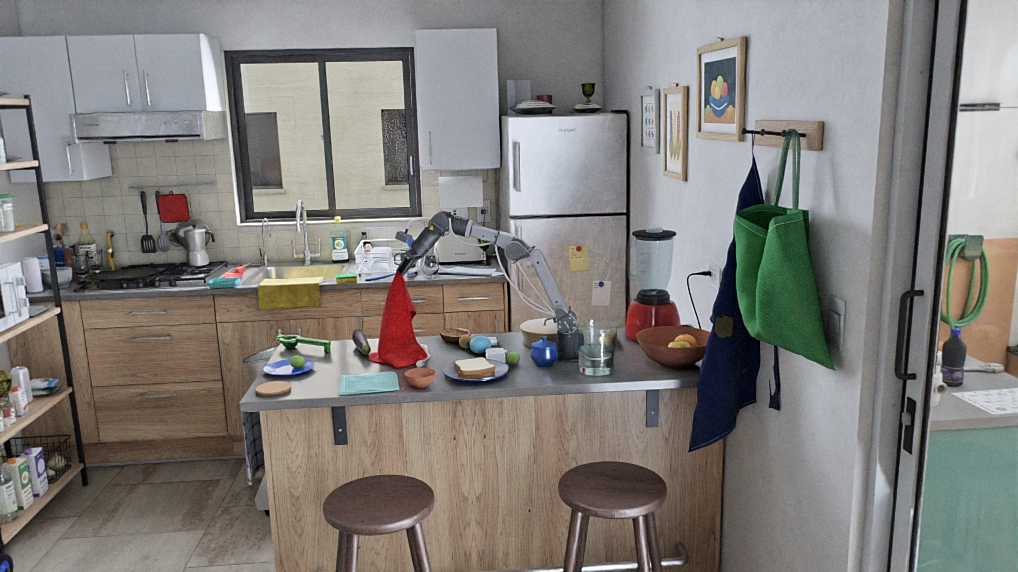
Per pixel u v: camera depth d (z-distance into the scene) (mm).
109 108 3821
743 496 2483
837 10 1772
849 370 1787
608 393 2551
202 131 3794
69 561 3141
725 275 2223
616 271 3885
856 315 1746
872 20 1632
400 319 2562
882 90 1606
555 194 3779
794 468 2100
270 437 2487
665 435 2599
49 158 3846
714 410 2260
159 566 3090
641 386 2340
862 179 1697
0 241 3147
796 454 2084
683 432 2603
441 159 4005
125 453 4008
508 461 2572
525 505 2610
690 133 2858
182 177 4236
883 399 1717
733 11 2394
